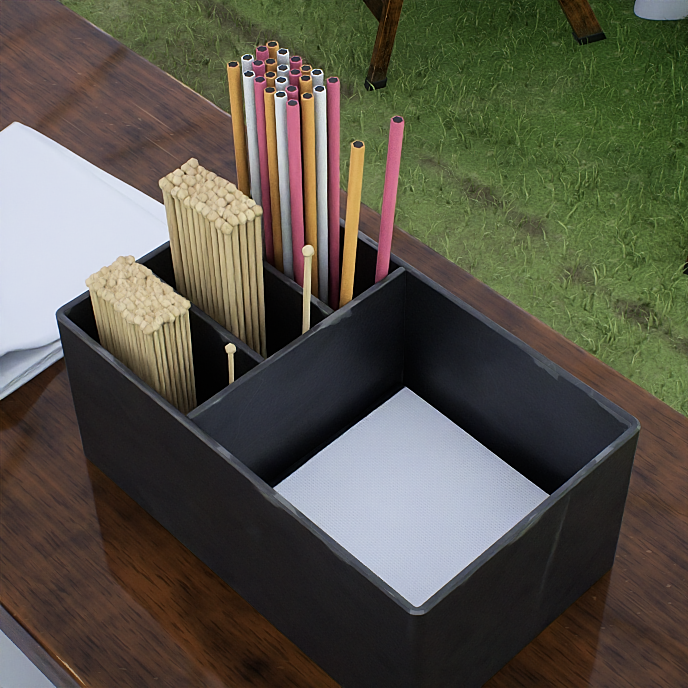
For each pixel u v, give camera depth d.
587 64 2.822
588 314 2.369
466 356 0.737
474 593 0.626
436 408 0.783
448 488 0.736
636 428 0.664
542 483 0.746
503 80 2.790
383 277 0.733
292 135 0.681
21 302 0.857
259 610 0.719
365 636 0.643
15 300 0.859
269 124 0.690
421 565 0.705
